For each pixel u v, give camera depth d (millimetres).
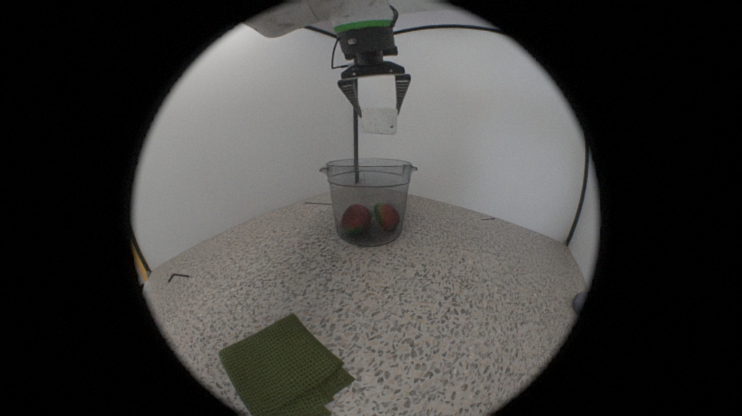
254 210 544
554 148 238
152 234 155
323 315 219
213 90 213
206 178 342
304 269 316
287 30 87
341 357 154
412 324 202
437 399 80
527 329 119
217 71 171
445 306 224
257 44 211
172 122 131
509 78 238
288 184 643
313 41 378
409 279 292
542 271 225
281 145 553
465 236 425
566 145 175
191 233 324
